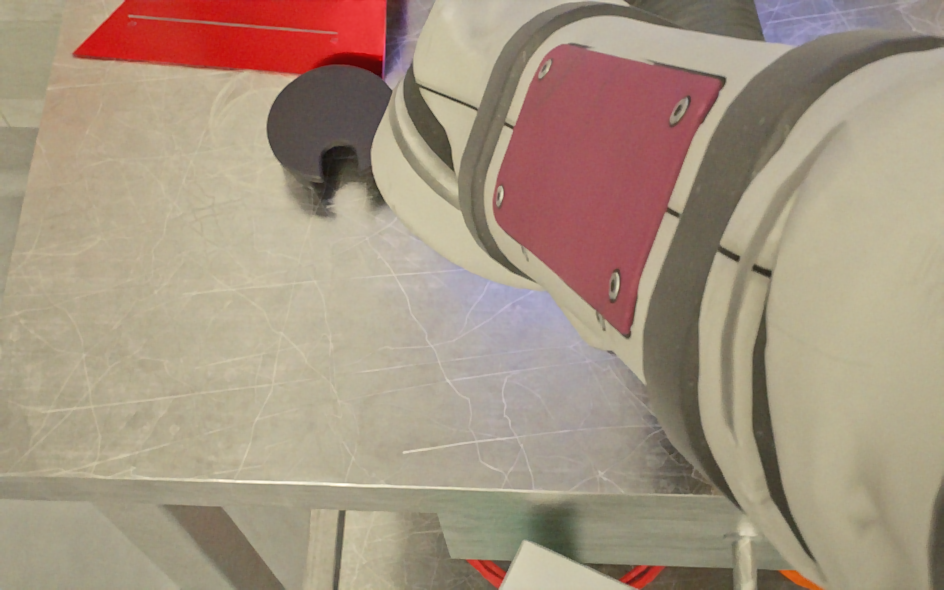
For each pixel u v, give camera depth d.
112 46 0.756
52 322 0.694
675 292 0.149
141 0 0.745
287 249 0.704
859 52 0.140
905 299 0.102
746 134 0.144
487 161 0.251
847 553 0.110
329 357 0.677
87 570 1.570
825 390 0.107
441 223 0.292
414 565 1.324
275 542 1.570
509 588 0.662
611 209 0.182
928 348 0.100
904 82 0.113
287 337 0.683
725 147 0.148
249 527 1.579
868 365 0.104
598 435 0.652
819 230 0.110
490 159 0.251
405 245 0.700
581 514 0.672
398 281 0.692
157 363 0.681
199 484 0.660
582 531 0.741
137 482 0.662
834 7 0.745
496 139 0.250
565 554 0.784
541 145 0.222
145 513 0.782
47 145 0.739
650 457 0.646
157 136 0.737
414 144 0.293
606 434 0.652
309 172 0.695
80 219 0.718
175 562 0.878
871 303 0.104
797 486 0.114
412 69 0.299
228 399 0.671
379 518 1.346
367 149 0.698
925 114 0.109
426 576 1.319
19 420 0.673
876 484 0.106
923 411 0.100
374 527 1.343
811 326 0.109
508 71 0.249
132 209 0.719
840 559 0.111
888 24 0.738
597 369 0.666
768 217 0.124
